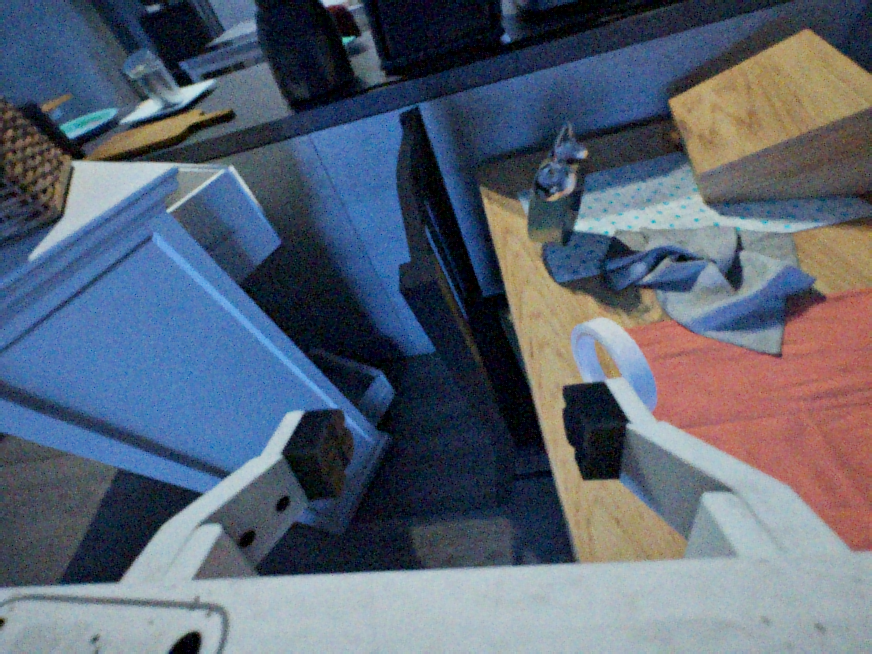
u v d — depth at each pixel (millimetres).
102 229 391
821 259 410
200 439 587
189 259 503
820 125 404
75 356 421
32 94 2374
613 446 74
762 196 479
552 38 624
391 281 1053
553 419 362
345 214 864
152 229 455
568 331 425
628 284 443
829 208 451
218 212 554
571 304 449
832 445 295
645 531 288
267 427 710
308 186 801
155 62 906
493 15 678
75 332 416
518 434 646
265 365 671
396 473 1103
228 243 579
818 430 304
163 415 526
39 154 456
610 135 685
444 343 350
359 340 1279
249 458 687
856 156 418
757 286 391
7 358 372
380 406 1140
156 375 505
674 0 592
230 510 70
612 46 626
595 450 75
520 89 671
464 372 398
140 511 1218
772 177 457
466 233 929
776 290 390
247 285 1033
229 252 583
